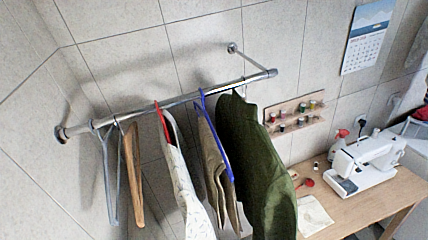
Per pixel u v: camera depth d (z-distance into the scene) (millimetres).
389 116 1552
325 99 1229
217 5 770
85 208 545
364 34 1049
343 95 1261
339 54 1081
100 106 831
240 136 735
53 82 583
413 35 1180
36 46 553
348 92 1261
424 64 1353
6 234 311
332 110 1304
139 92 851
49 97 540
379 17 1023
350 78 1202
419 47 1185
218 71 914
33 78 497
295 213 547
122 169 950
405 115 1618
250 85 1007
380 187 1247
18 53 470
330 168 1404
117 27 707
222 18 801
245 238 1838
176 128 811
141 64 796
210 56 866
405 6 1052
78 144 615
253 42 894
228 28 828
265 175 617
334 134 1449
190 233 532
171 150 563
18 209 344
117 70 780
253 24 852
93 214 576
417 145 1329
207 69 892
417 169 1332
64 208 462
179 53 819
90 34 694
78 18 661
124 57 764
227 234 1722
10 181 346
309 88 1141
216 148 637
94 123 538
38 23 602
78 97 718
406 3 1044
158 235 1238
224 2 773
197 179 1023
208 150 661
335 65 1112
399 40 1166
